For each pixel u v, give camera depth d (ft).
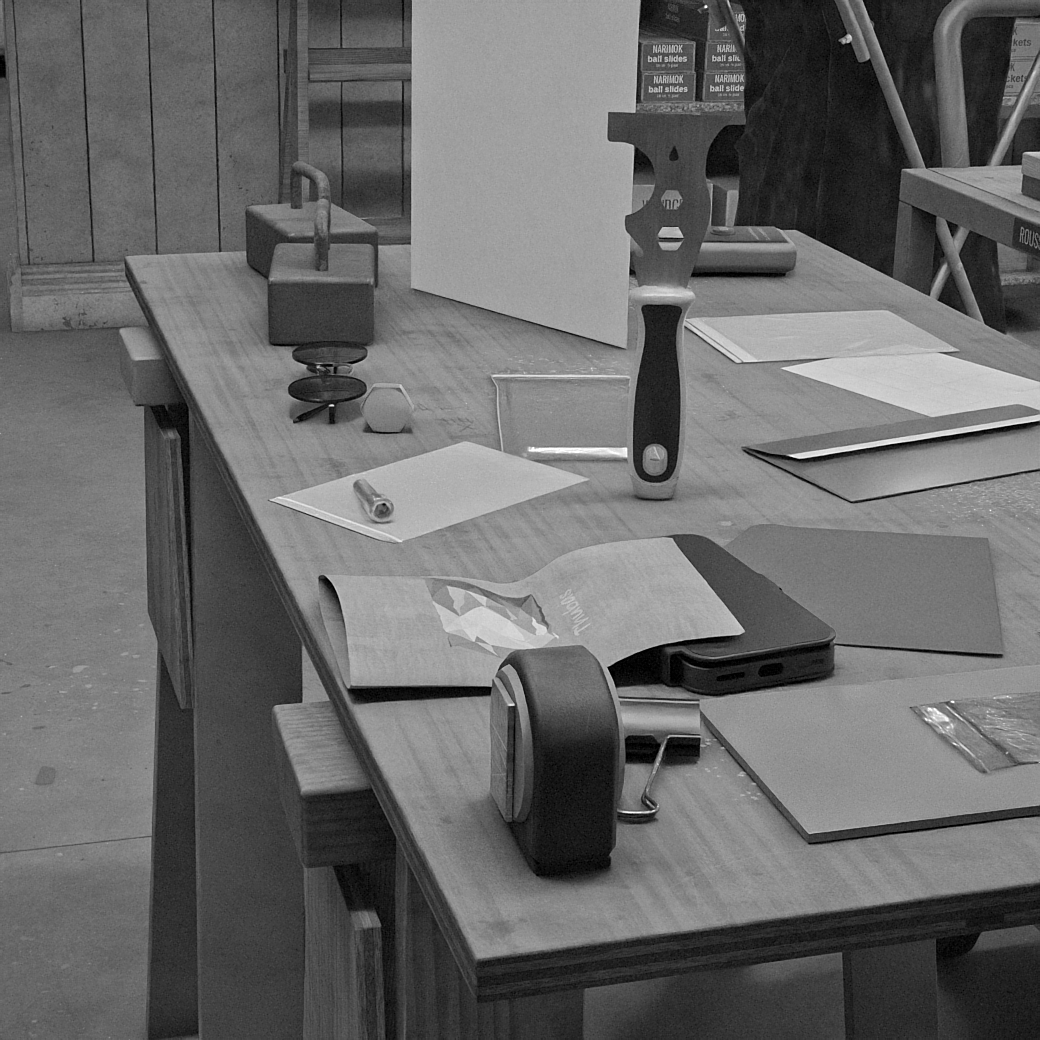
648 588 3.180
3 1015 6.479
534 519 3.716
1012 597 3.403
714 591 3.230
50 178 14.254
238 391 4.454
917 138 9.733
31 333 14.412
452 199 5.196
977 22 9.639
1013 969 6.859
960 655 3.169
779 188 10.062
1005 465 4.053
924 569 3.490
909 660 3.146
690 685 3.015
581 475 3.959
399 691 2.999
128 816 7.738
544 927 2.387
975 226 5.937
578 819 2.471
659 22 14.451
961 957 6.923
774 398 4.491
